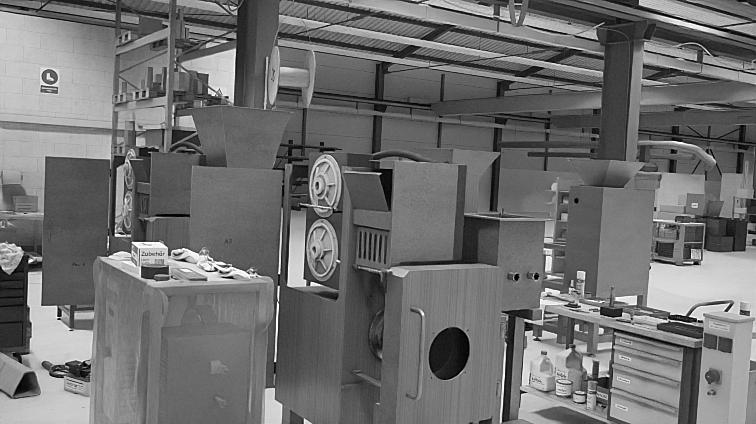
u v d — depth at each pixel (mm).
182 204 5911
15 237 6691
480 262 3908
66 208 6509
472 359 3669
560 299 5874
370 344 3900
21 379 5927
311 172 4263
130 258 3554
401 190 3525
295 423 4326
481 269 3658
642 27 13583
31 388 5775
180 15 12711
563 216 13205
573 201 8040
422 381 3503
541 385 5757
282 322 4389
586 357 7805
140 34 11383
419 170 3576
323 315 3993
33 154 12052
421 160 4414
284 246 4380
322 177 4101
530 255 3931
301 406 4183
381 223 3584
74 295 6589
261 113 6049
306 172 4465
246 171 4291
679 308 11226
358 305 3859
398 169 3507
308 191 4302
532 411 5906
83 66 12376
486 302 3693
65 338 7454
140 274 3147
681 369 4671
